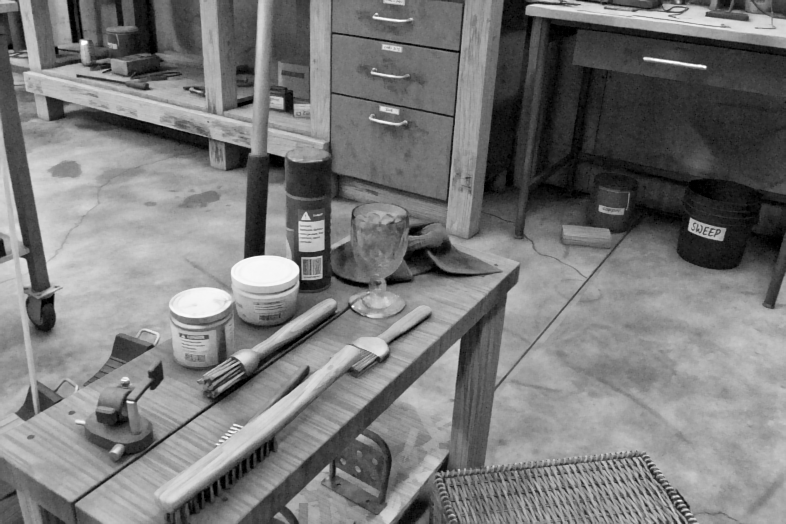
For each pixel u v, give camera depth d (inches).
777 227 101.00
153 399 32.38
